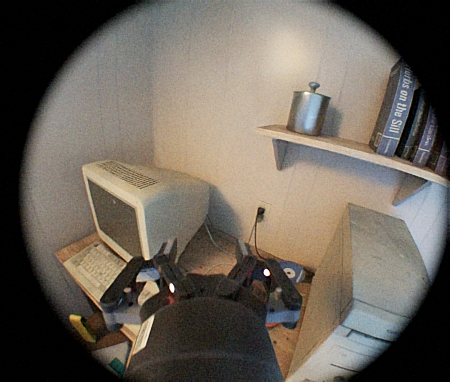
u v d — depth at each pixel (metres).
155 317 0.084
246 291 0.133
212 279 0.143
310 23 0.497
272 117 0.661
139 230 0.508
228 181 0.851
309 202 0.705
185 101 0.811
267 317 0.122
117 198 0.513
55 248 0.691
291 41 0.543
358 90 0.509
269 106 0.652
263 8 0.537
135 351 0.071
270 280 0.171
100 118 0.713
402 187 0.517
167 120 0.899
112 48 0.642
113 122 0.769
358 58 0.476
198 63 0.718
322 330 0.341
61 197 0.669
